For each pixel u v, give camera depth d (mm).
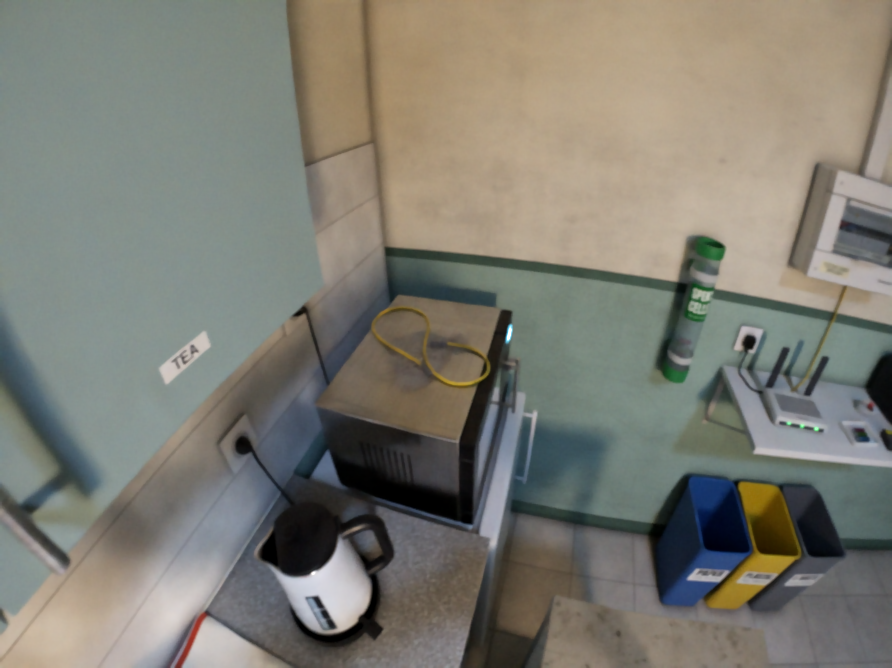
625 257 1002
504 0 773
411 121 1002
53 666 272
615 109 825
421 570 664
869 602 980
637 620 517
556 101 863
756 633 446
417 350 880
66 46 123
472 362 839
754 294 909
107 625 364
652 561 1429
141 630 421
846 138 619
